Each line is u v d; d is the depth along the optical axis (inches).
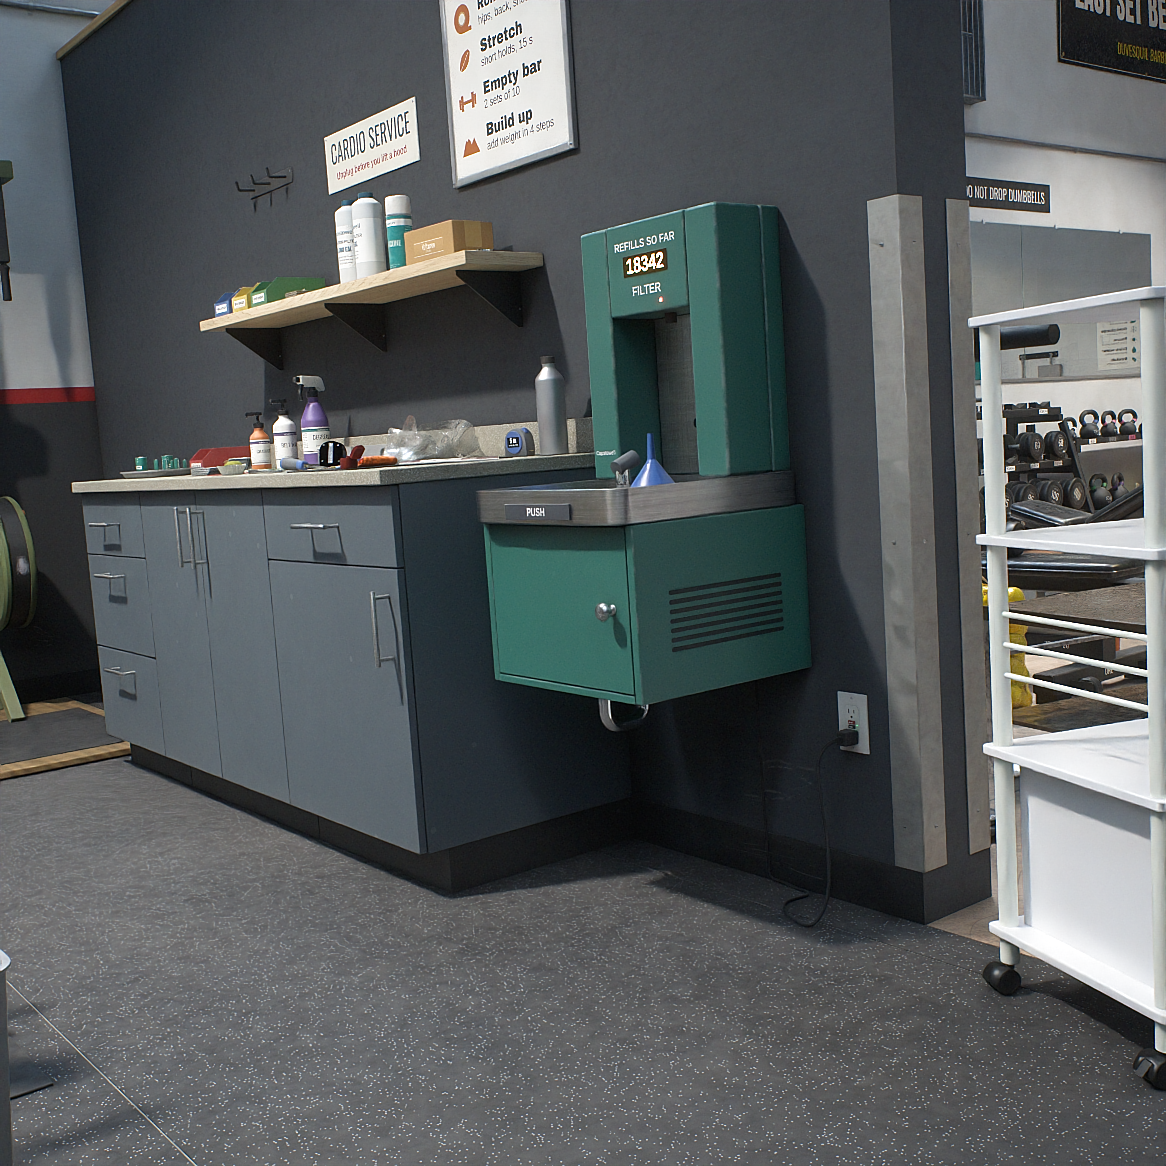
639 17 110.61
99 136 207.73
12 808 150.54
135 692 158.56
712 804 115.11
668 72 108.73
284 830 134.40
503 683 114.19
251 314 154.01
